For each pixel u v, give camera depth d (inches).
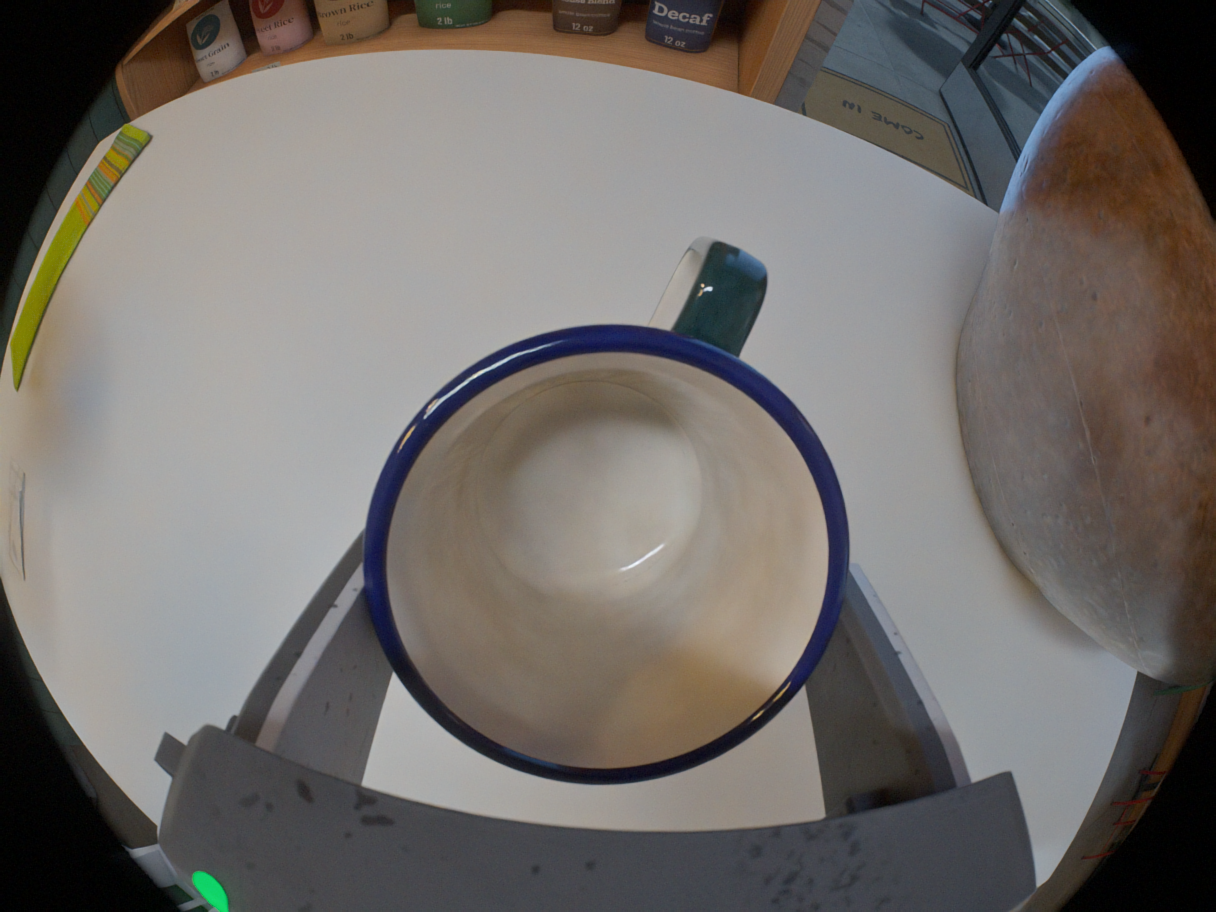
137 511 8.93
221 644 8.68
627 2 26.06
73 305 9.61
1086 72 3.45
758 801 9.31
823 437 11.31
